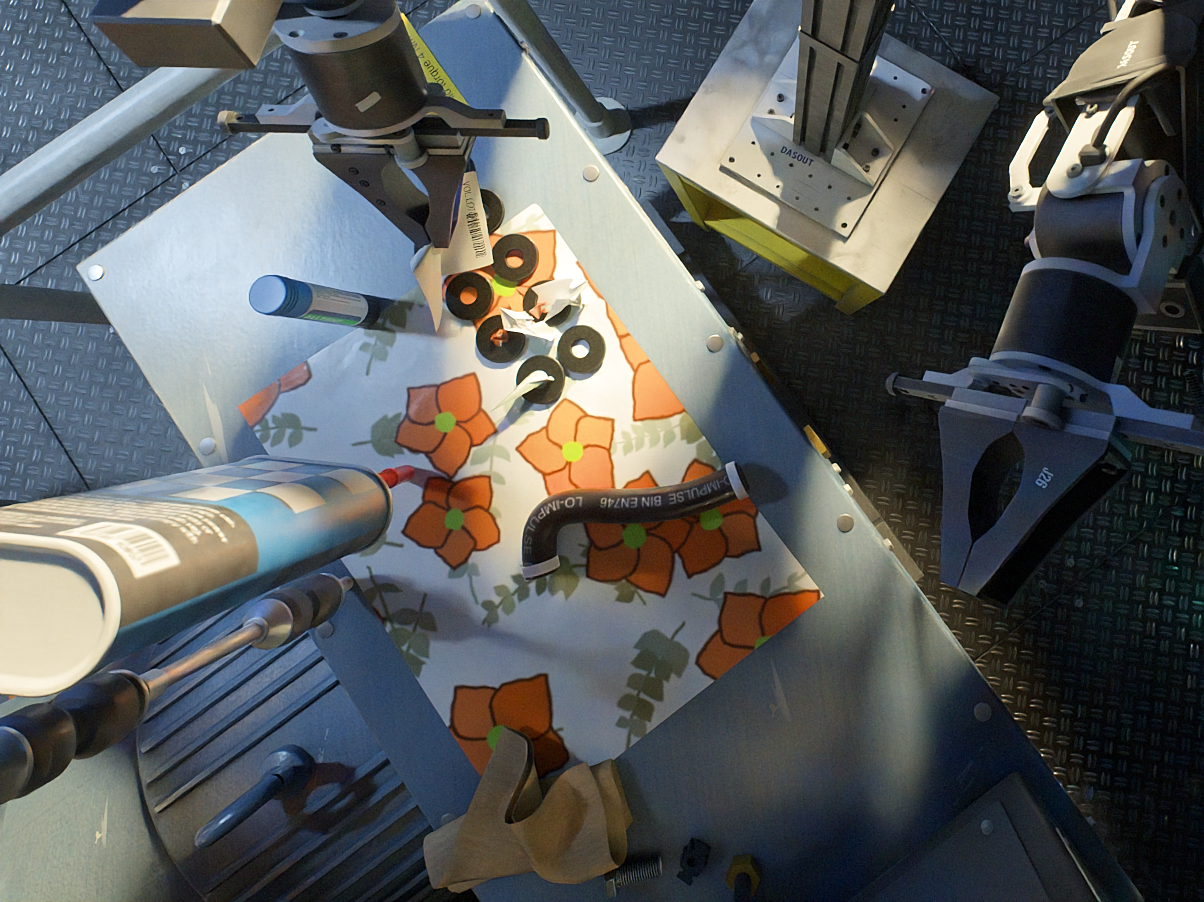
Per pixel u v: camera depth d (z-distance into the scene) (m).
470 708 0.482
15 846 0.708
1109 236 0.317
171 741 0.689
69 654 0.226
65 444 1.360
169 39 0.233
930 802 0.473
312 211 0.517
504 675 0.484
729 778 0.476
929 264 1.373
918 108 0.908
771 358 1.360
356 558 0.492
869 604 0.486
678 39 1.424
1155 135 0.351
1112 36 0.369
